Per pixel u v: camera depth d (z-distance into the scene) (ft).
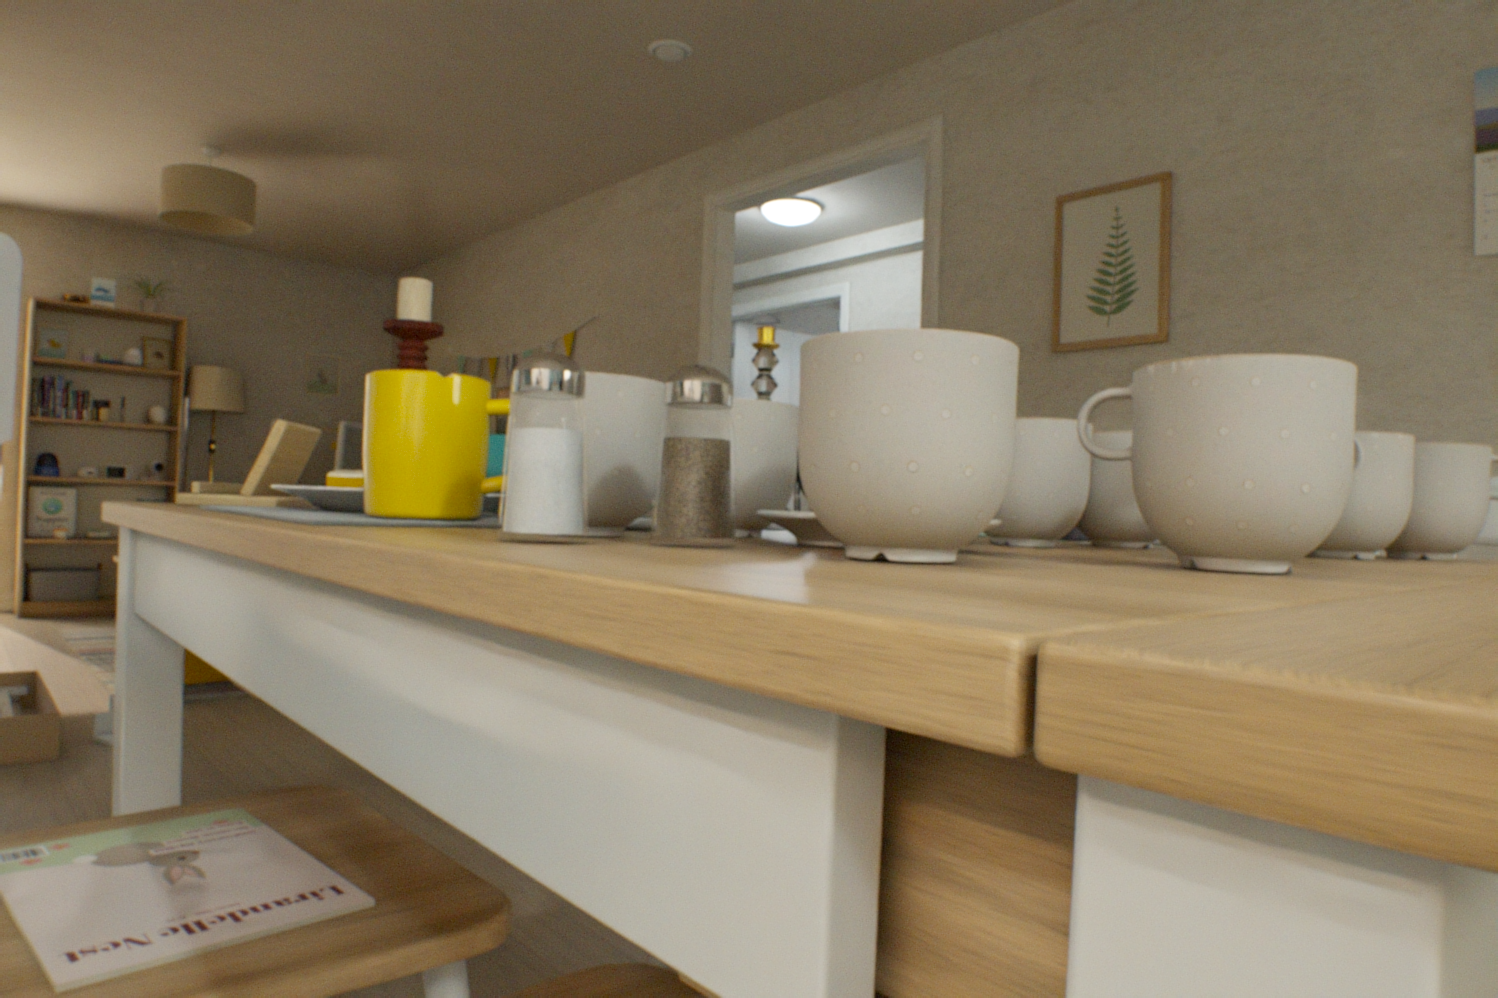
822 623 0.638
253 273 19.926
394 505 1.963
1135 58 8.622
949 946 0.755
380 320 21.788
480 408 2.047
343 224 17.839
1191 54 8.227
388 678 1.370
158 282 18.727
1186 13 8.266
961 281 10.030
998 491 1.213
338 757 8.869
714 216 13.133
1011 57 9.634
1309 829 0.414
